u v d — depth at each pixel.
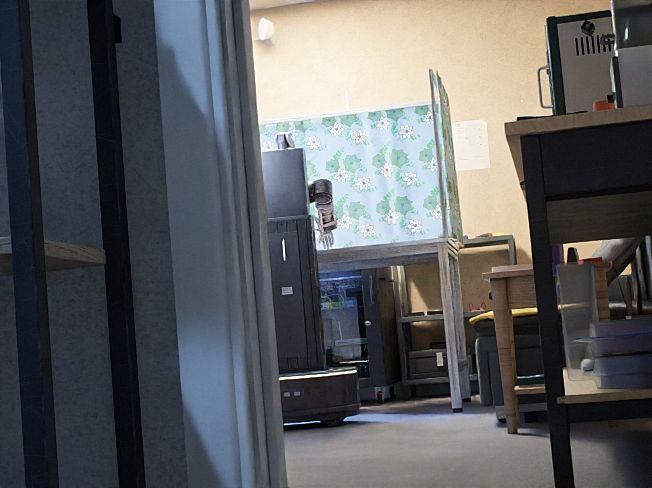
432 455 3.348
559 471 2.284
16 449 1.207
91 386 1.193
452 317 5.041
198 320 1.154
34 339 0.949
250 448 1.140
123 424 1.137
